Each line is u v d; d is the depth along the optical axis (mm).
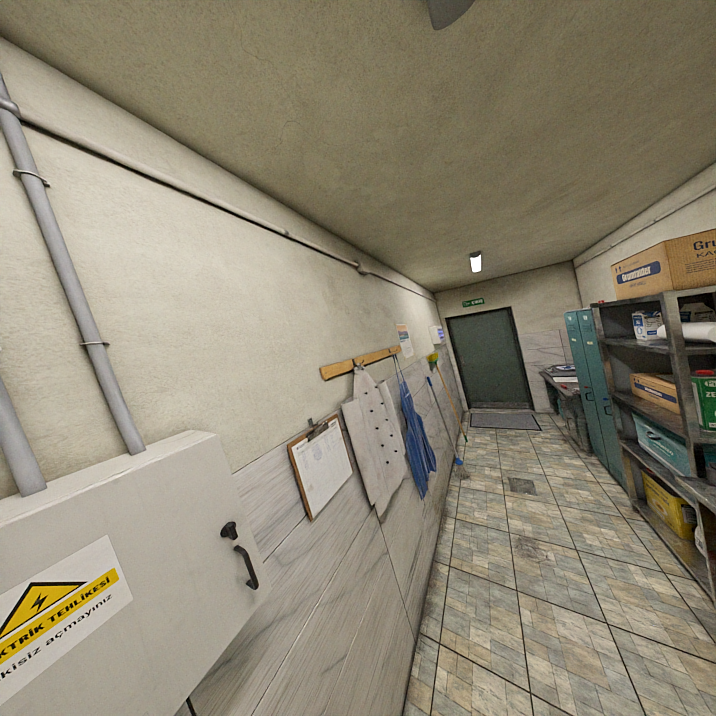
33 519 218
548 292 2633
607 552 1170
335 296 965
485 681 814
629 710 712
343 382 883
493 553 1255
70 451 304
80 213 360
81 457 311
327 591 614
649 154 842
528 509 1502
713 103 653
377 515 845
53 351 310
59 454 297
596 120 648
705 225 1065
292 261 774
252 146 561
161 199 464
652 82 559
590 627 908
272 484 542
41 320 306
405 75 459
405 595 947
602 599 988
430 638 951
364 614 716
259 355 586
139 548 273
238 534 367
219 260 546
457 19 362
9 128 307
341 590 657
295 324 723
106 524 255
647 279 922
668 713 696
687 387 781
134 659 252
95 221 373
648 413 1008
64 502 235
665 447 1024
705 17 441
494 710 750
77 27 331
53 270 324
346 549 709
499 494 1670
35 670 204
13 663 196
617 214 1382
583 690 762
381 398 1021
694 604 927
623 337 1210
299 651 514
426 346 2218
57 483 277
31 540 215
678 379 790
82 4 312
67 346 321
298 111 496
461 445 2431
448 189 863
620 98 589
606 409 1446
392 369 1342
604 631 891
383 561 863
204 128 501
